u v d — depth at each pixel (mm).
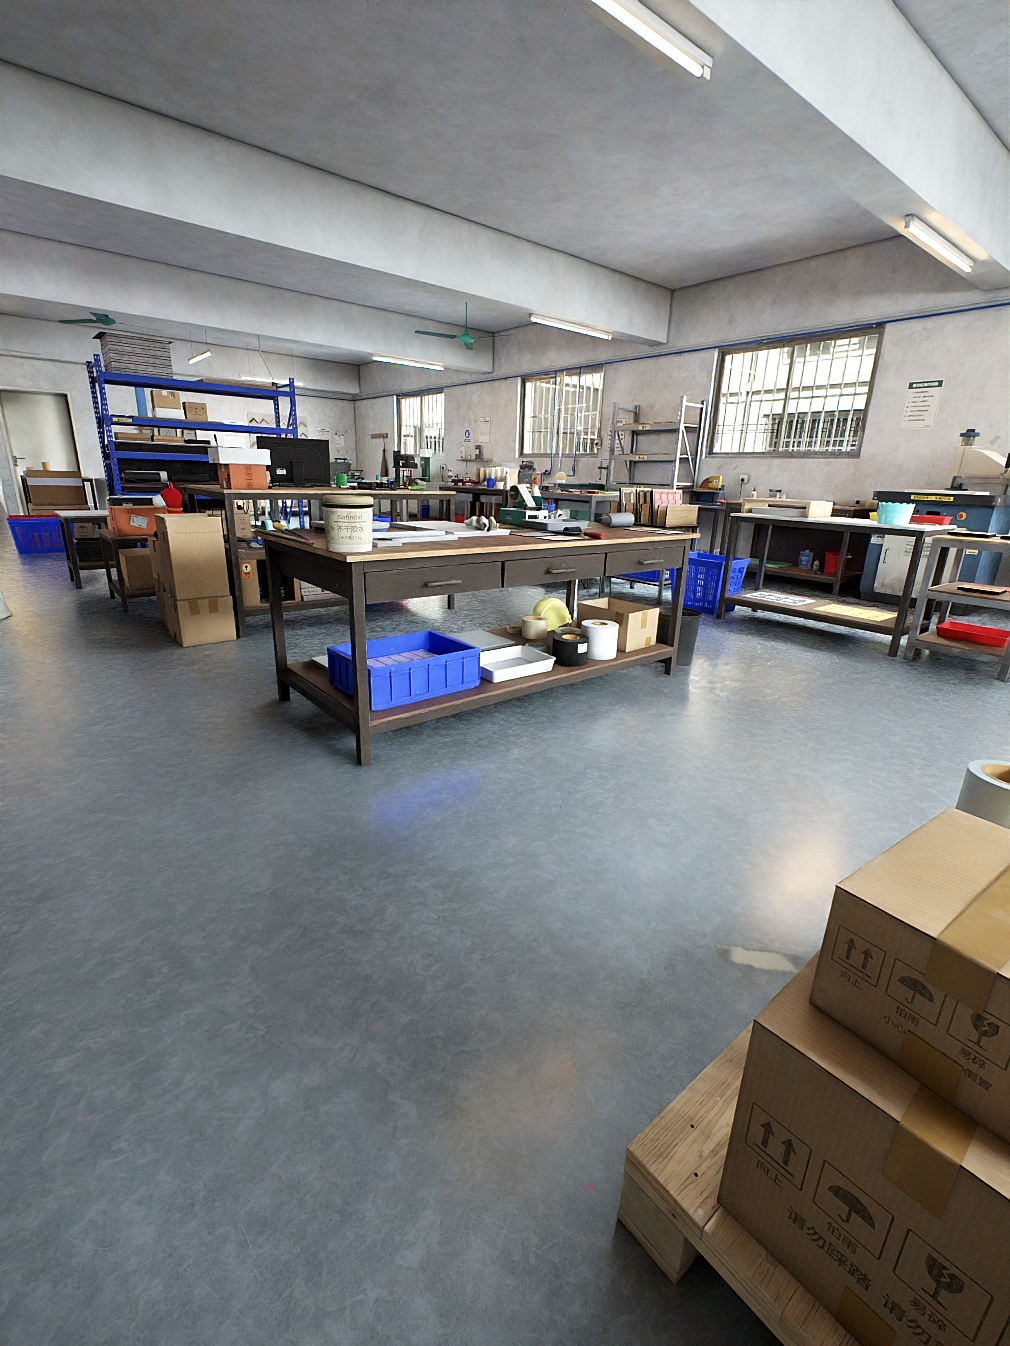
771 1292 683
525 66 3369
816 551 6497
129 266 6707
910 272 5475
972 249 4222
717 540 7406
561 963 1322
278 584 2591
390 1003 1210
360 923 1420
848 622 3925
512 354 9556
